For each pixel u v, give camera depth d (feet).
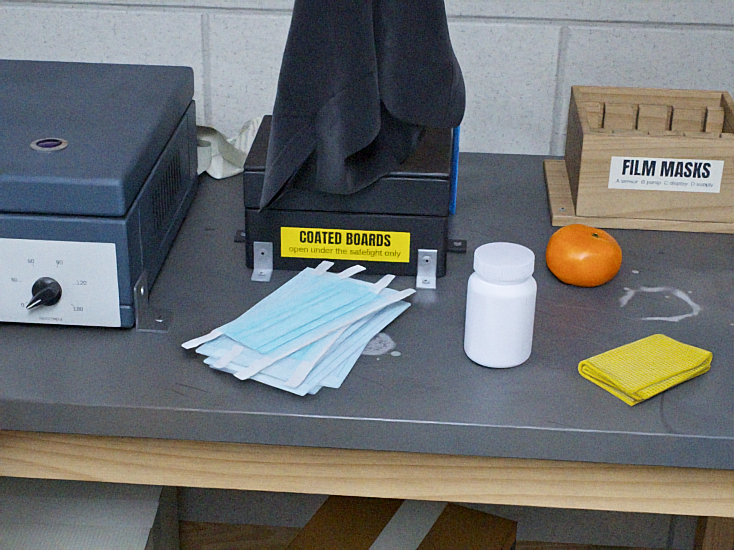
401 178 3.931
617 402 3.432
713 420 3.361
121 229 3.552
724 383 3.529
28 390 3.436
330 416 3.350
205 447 3.559
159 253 4.001
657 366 3.520
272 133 3.745
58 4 4.934
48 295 3.588
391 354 3.639
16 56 5.038
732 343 3.729
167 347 3.653
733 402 3.442
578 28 4.834
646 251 4.276
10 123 3.871
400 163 3.913
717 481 3.490
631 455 3.334
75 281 3.629
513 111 4.994
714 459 3.322
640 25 4.812
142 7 4.916
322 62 3.604
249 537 5.788
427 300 3.937
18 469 3.638
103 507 4.803
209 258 4.173
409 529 4.986
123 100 4.076
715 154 4.288
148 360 3.587
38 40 5.003
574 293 3.995
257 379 3.453
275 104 3.728
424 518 5.050
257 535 5.802
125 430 3.412
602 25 4.822
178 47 4.975
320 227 4.021
